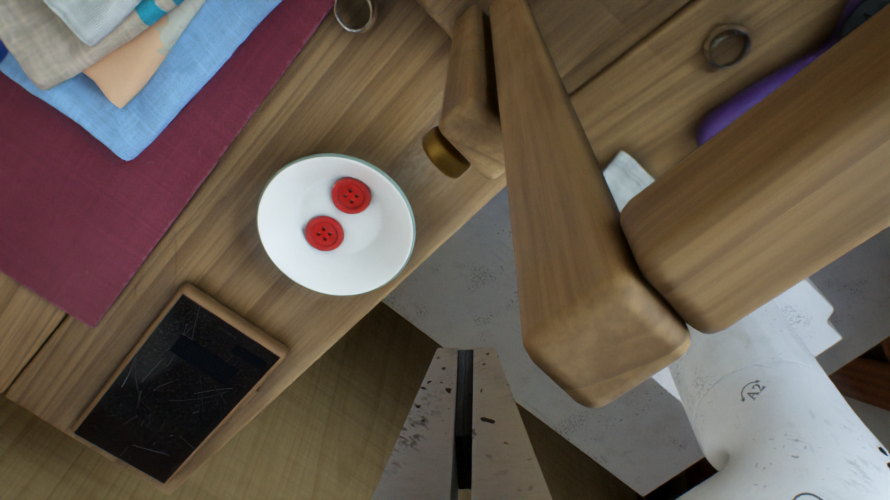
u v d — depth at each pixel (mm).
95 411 444
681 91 101
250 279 403
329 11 328
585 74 140
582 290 74
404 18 328
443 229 381
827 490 296
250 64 339
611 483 1431
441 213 376
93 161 368
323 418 920
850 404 906
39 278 405
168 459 462
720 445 364
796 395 341
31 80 322
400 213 355
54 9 305
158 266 402
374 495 130
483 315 569
